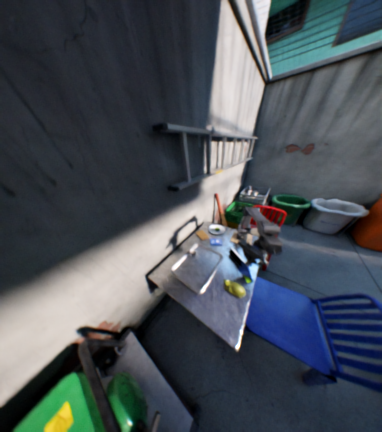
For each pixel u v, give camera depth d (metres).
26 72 0.249
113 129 0.399
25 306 0.365
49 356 0.469
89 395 0.379
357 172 1.504
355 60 1.115
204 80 0.656
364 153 1.391
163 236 0.816
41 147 0.294
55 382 0.524
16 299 0.344
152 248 0.763
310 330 0.655
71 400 0.359
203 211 1.229
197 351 0.812
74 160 0.348
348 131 1.363
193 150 0.776
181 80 0.543
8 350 0.366
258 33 0.869
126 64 0.372
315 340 0.621
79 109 0.324
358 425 0.570
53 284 0.404
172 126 0.488
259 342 0.831
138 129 0.462
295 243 1.620
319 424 0.578
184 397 0.664
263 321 0.701
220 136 0.949
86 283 0.493
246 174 2.271
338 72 1.194
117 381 0.481
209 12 0.546
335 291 1.079
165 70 0.472
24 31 0.234
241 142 1.356
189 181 0.747
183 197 0.858
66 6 0.261
